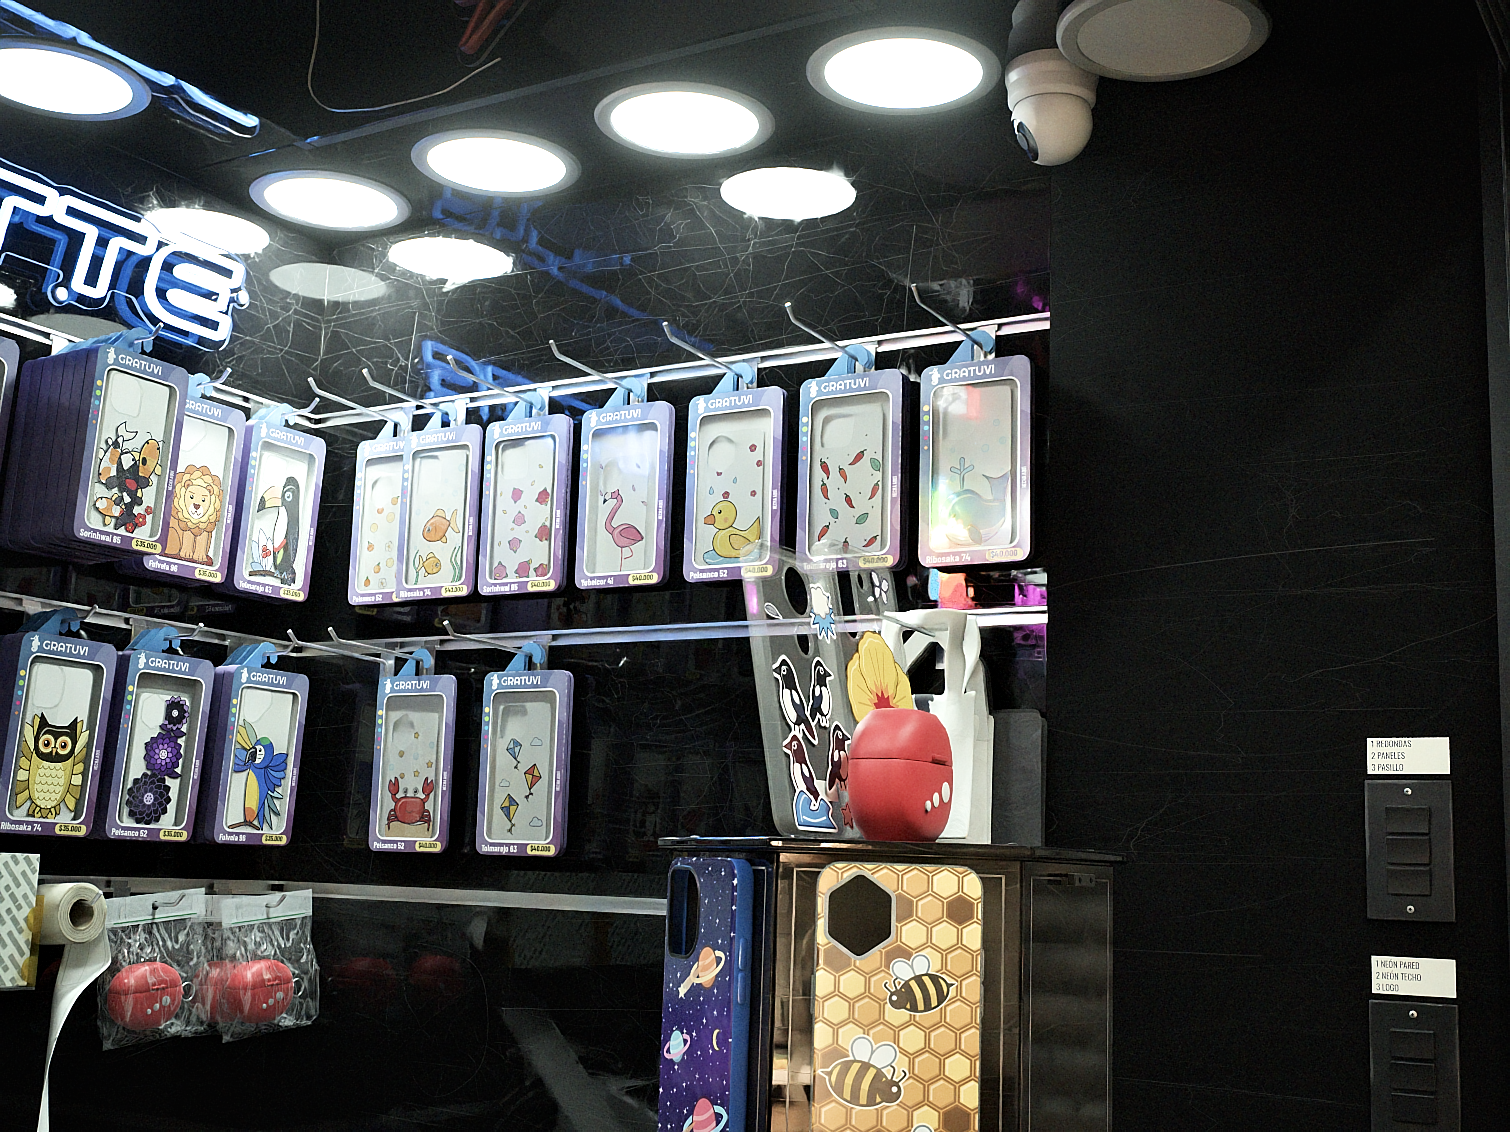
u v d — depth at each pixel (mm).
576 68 1759
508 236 2108
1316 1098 1474
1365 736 1502
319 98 1949
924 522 1729
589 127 1886
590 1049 1856
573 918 1895
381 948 2026
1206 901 1549
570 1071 1864
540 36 1792
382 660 2082
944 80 1738
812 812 876
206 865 2037
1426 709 1480
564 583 1960
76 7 1698
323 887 2101
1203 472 1615
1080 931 885
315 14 1973
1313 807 1515
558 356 1842
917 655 1701
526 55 1797
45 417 1807
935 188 1813
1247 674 1563
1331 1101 1467
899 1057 808
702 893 875
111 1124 1905
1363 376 1554
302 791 2131
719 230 1947
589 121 1871
